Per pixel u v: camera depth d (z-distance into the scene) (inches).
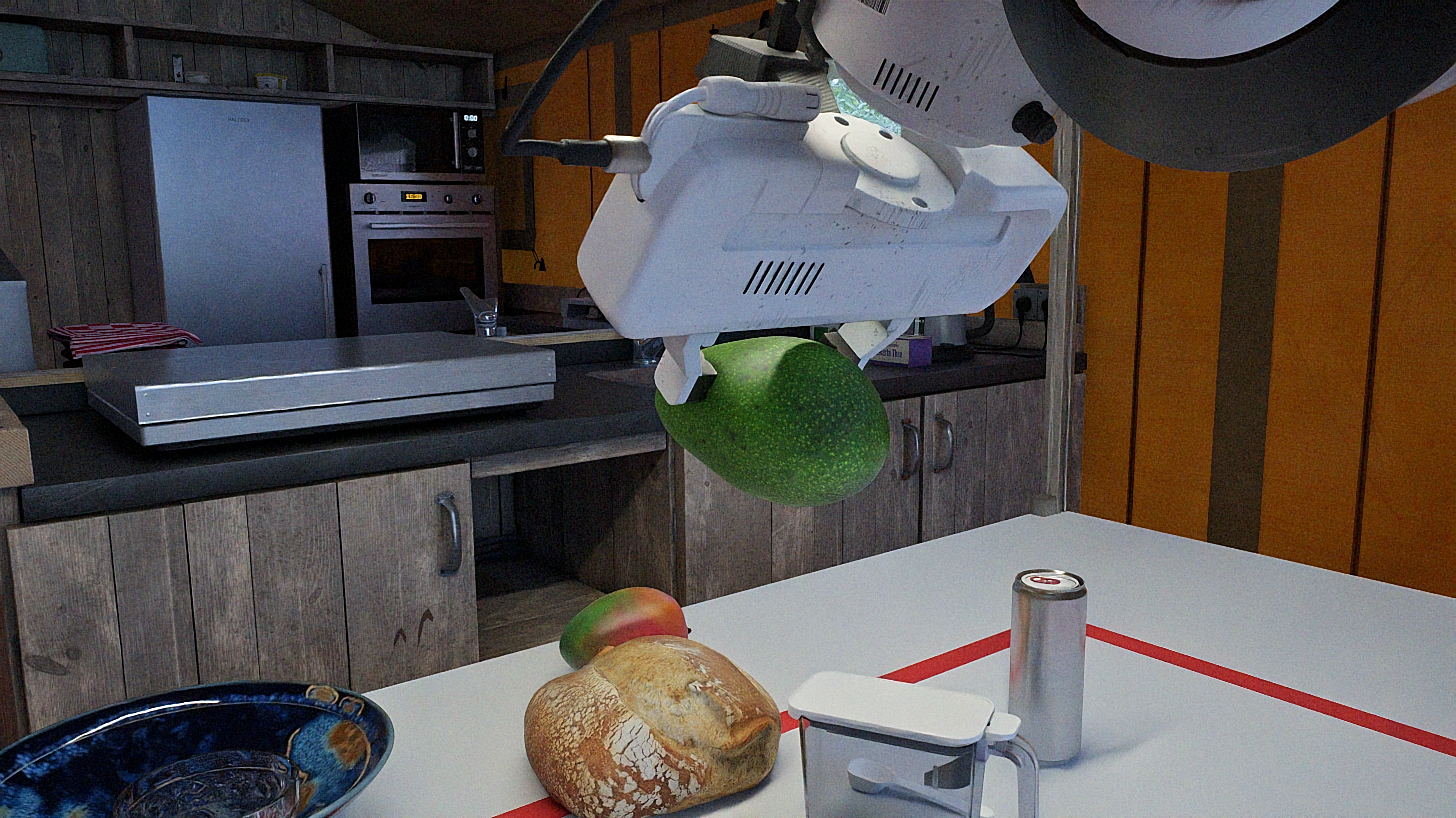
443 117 172.50
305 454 58.79
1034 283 105.46
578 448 70.57
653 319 14.40
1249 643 43.95
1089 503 104.80
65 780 29.60
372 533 61.43
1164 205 95.73
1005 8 9.75
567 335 95.06
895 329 18.45
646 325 14.42
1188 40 7.92
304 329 162.41
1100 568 53.74
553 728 31.82
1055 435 63.38
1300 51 7.66
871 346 18.61
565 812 31.70
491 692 40.02
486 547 93.53
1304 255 86.73
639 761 30.58
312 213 161.15
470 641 65.92
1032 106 13.41
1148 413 98.93
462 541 64.84
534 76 181.95
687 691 31.95
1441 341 79.81
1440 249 79.20
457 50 186.21
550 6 163.21
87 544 52.84
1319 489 87.70
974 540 58.75
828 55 14.78
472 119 175.22
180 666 56.08
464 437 64.28
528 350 69.14
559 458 69.80
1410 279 80.97
